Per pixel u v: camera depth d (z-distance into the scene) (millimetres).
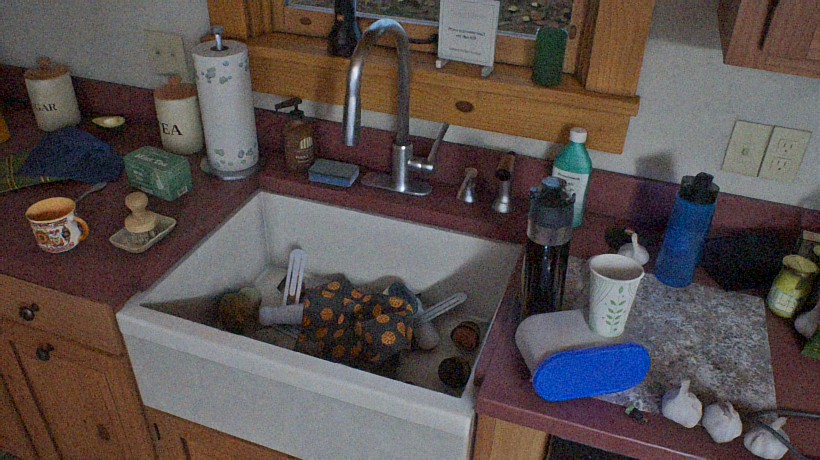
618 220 1461
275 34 1596
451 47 1412
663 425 987
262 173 1596
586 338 1017
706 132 1329
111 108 1822
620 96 1325
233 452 1398
